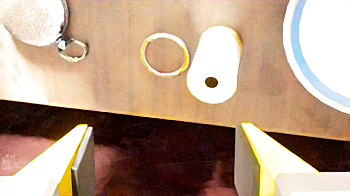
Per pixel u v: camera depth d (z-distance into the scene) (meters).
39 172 0.125
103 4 0.309
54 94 0.355
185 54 0.311
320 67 0.284
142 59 0.320
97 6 0.310
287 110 0.317
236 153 0.163
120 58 0.326
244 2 0.287
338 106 0.289
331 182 0.107
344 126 0.313
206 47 0.279
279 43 0.295
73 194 0.135
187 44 0.309
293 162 0.129
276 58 0.300
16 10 0.312
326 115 0.312
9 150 0.396
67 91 0.350
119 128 0.416
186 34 0.306
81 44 0.322
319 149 0.387
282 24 0.288
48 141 0.404
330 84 0.287
